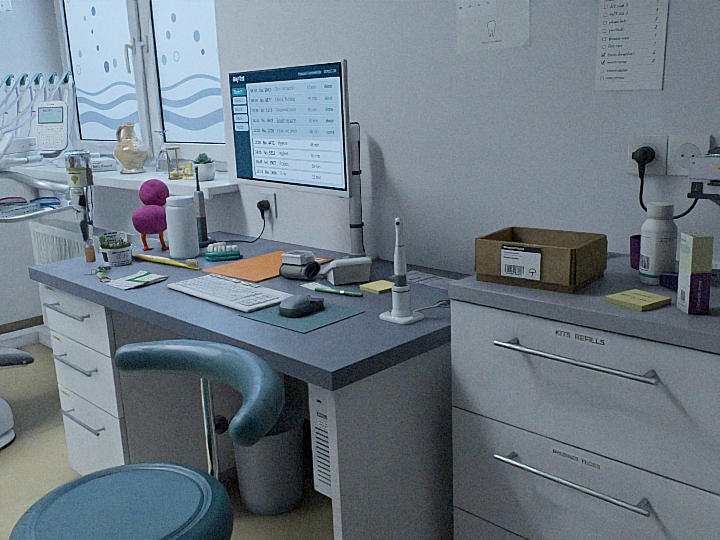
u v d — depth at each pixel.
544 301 1.284
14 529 1.177
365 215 2.179
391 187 2.082
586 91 1.608
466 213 1.909
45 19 3.847
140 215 2.337
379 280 1.918
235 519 2.191
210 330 1.566
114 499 1.252
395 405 1.473
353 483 1.415
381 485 1.476
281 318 1.617
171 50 3.162
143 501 1.241
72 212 3.678
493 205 1.843
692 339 1.107
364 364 1.356
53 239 3.479
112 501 1.246
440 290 1.794
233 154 2.597
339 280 1.884
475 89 1.814
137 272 2.133
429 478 1.590
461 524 1.543
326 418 1.498
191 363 1.362
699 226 1.491
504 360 1.378
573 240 1.451
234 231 2.686
